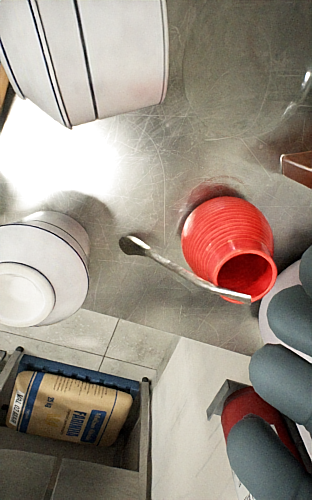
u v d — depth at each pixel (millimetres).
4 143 298
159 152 304
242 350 423
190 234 285
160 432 1312
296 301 71
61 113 207
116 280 369
